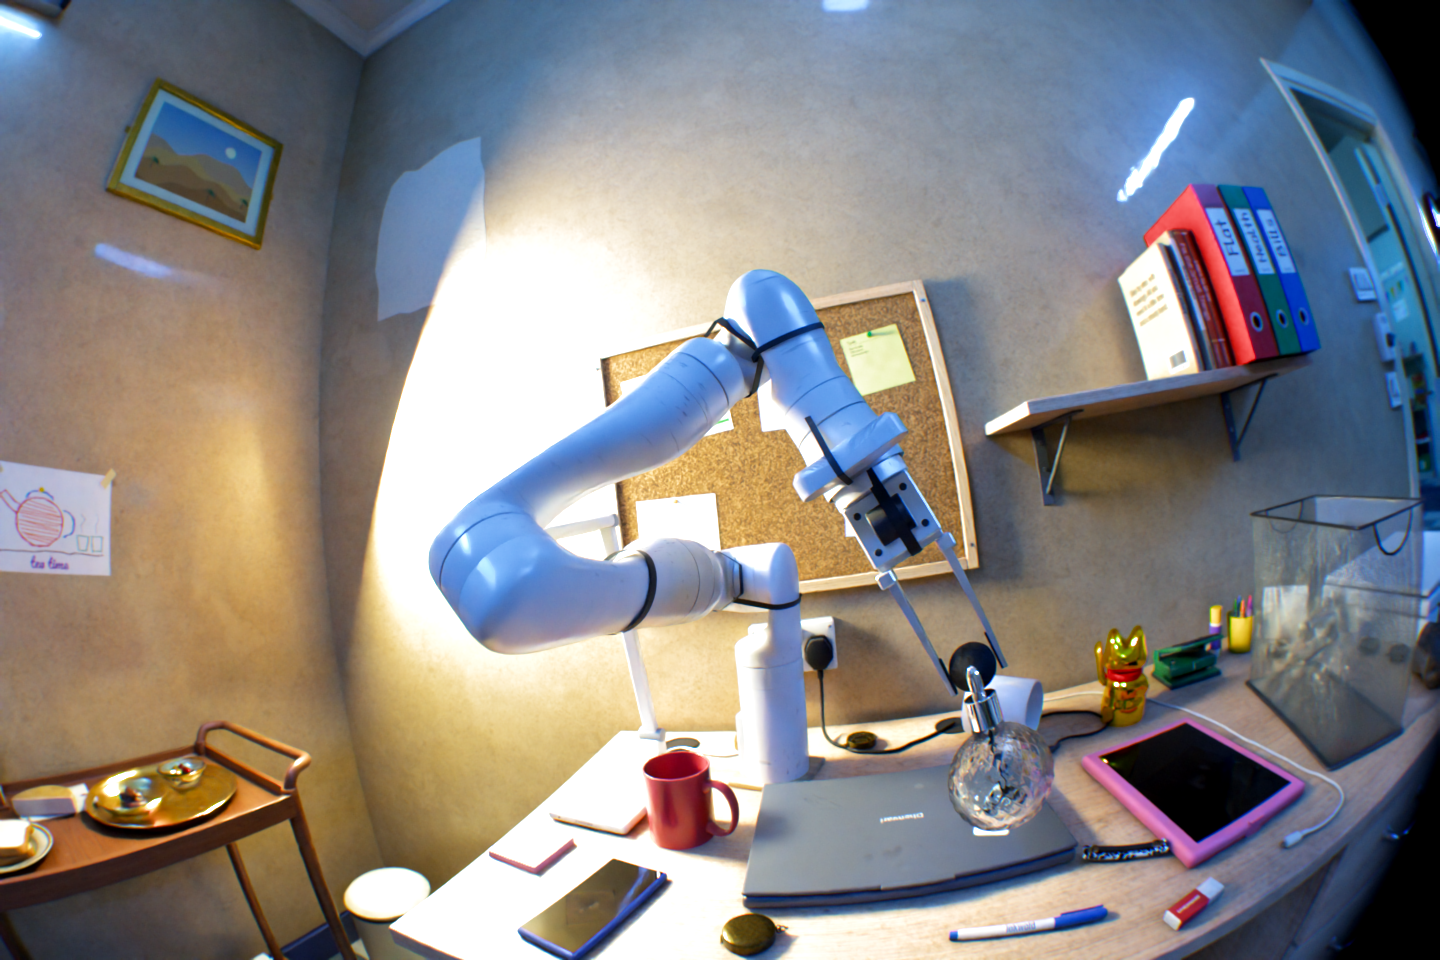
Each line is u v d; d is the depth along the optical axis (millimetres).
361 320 1315
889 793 487
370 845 1169
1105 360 648
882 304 806
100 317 735
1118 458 633
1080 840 291
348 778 1186
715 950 320
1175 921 124
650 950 331
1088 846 266
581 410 1024
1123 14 540
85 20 467
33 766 432
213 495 1007
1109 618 618
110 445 762
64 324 648
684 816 501
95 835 365
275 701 1051
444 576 347
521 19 1221
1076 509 663
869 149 832
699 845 498
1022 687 532
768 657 627
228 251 1073
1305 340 292
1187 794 236
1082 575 649
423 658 1141
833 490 383
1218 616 453
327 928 911
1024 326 714
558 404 1045
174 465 915
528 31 1201
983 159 741
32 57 368
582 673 983
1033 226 705
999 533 718
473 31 1300
